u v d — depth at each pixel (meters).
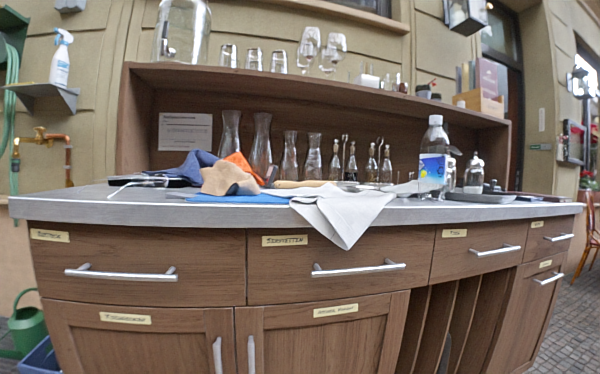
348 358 0.485
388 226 0.466
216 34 0.924
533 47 1.683
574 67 1.531
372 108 0.999
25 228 0.750
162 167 0.838
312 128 0.967
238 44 0.944
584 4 1.706
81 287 0.333
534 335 0.722
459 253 0.527
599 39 1.890
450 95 1.236
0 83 0.672
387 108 0.979
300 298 0.434
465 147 1.182
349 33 1.058
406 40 1.139
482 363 0.655
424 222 0.465
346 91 0.804
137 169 0.726
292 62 1.008
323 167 0.993
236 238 0.395
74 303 0.330
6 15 0.565
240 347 0.414
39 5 0.680
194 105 0.846
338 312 0.457
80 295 0.333
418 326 0.600
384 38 1.105
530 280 0.651
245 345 0.416
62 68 0.686
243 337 0.414
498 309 0.641
